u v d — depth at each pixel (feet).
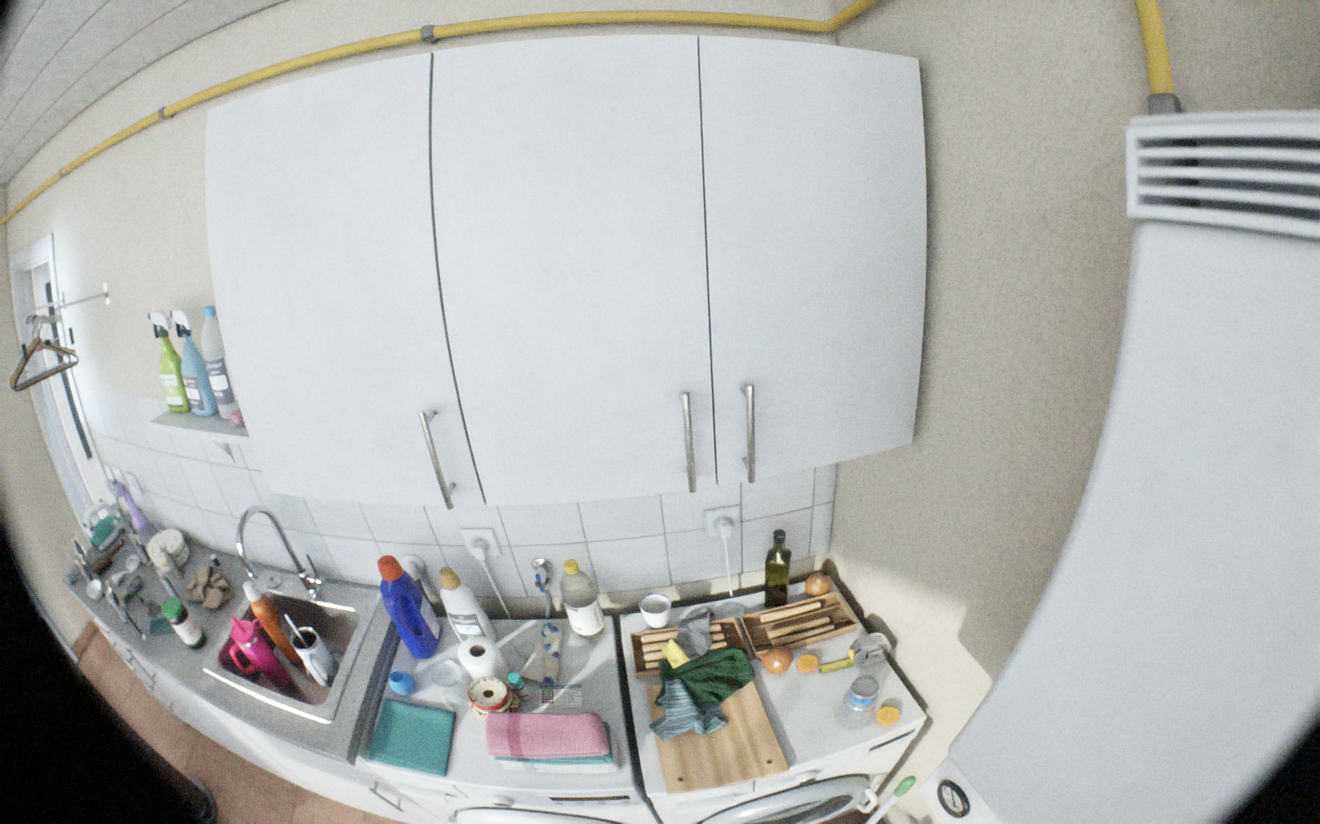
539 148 1.920
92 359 1.746
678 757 1.884
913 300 2.454
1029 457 1.753
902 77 2.258
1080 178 1.456
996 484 1.954
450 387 1.965
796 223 2.233
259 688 1.240
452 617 2.657
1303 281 0.240
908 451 2.763
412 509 3.013
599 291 2.069
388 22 2.502
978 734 0.684
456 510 3.102
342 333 1.800
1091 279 1.447
